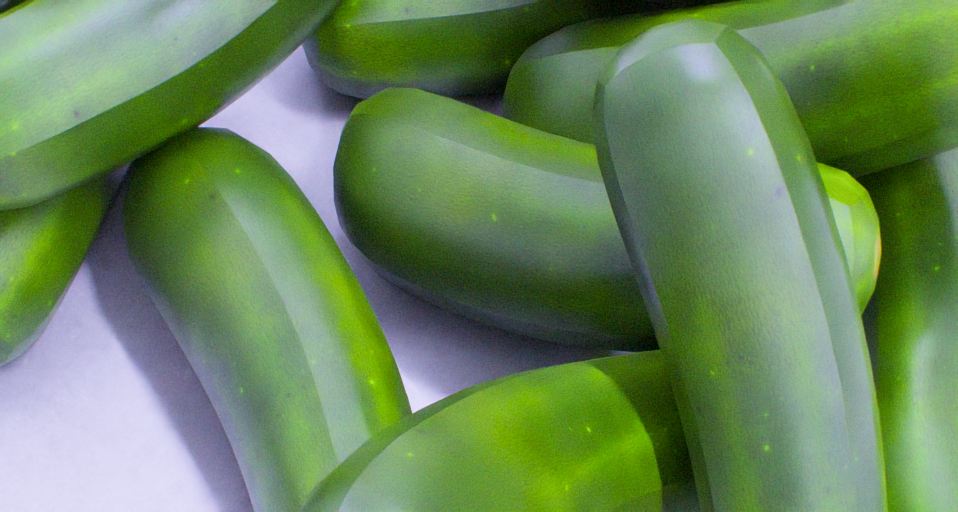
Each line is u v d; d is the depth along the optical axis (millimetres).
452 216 428
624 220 370
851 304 368
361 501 322
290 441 393
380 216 439
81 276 472
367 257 449
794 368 358
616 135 364
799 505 361
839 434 361
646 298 374
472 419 351
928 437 393
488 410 357
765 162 356
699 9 448
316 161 495
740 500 365
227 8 427
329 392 396
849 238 399
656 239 363
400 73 484
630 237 370
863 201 405
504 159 427
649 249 365
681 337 366
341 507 322
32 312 438
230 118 504
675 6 491
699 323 361
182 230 426
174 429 445
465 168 429
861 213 402
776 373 358
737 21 432
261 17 433
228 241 419
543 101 457
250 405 403
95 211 456
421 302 467
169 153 439
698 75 356
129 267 474
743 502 365
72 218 447
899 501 387
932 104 393
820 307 359
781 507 361
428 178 432
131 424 446
